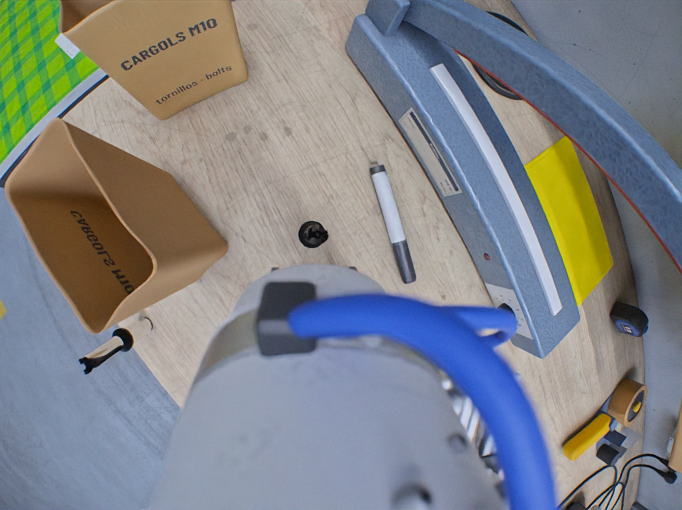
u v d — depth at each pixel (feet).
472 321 0.224
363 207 1.115
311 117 1.057
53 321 3.378
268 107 1.026
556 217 1.279
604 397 1.503
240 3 0.961
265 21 0.989
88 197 0.666
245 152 1.026
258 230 1.056
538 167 1.241
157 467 3.818
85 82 1.301
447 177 0.996
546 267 0.991
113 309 0.523
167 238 0.549
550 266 1.018
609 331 1.442
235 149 1.019
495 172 0.924
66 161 0.483
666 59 0.653
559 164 1.266
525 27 1.198
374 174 1.067
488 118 0.929
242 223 1.044
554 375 1.367
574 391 1.420
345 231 1.110
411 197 1.145
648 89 0.824
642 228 1.251
